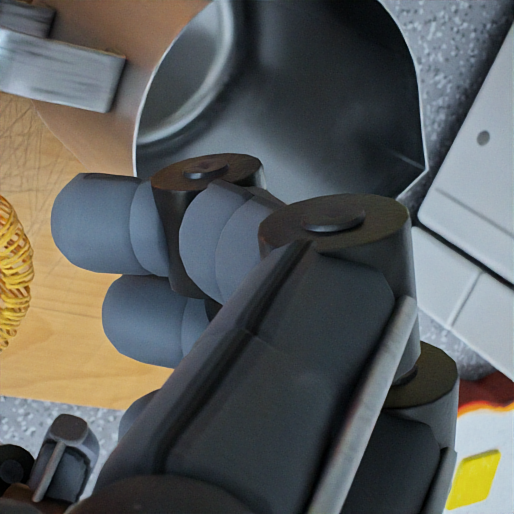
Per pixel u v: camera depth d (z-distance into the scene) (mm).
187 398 55
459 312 393
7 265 214
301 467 55
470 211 398
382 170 266
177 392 56
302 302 68
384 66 259
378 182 266
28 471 211
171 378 60
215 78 334
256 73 323
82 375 363
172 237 96
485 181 395
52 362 354
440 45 408
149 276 113
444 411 85
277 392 58
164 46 211
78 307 349
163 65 323
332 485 55
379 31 251
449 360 90
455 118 430
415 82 249
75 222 101
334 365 64
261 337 63
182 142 332
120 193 100
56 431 201
